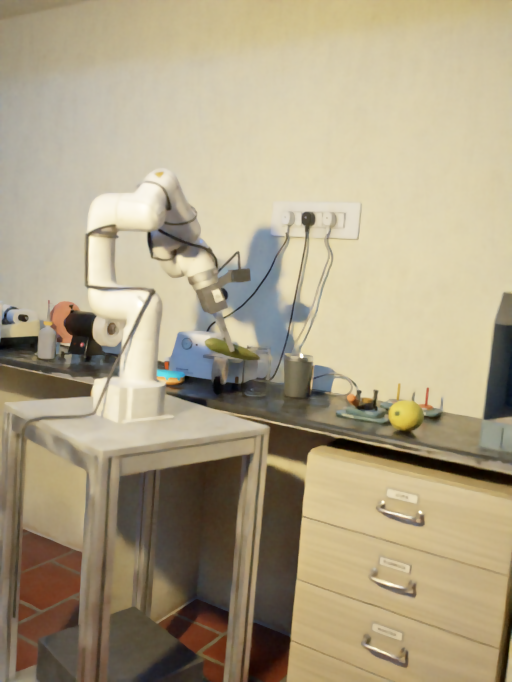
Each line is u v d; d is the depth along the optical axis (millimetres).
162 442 1213
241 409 1606
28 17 2569
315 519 1549
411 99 1783
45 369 1970
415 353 1805
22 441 1283
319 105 1927
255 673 1834
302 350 1989
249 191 2066
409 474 1444
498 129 1668
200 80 2148
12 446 1417
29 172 2600
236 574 1435
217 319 1636
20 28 2596
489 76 1674
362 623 1496
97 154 2403
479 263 1706
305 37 1942
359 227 1874
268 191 2029
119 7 2320
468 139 1708
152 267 2286
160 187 1355
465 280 1726
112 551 1166
